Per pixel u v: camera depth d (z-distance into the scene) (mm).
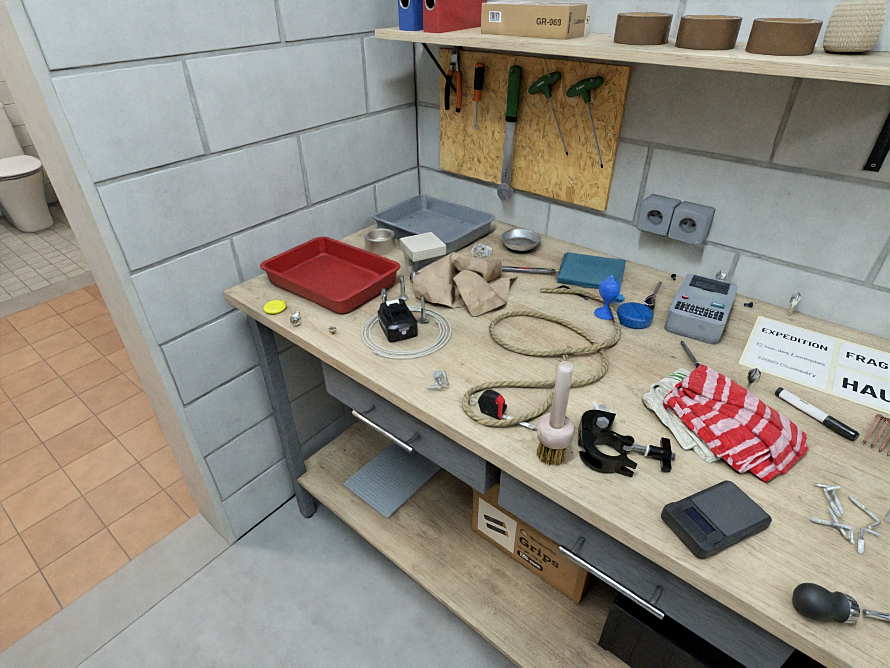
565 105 1303
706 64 899
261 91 1230
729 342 1090
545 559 1326
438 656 1433
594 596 1342
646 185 1279
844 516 747
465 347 1086
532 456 844
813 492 781
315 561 1665
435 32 1227
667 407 885
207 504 1655
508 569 1404
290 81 1277
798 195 1085
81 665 1424
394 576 1621
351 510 1562
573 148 1341
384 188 1657
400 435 1092
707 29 925
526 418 897
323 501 1591
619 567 824
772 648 694
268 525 1775
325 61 1331
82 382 2400
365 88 1461
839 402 939
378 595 1573
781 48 871
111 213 1079
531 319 1169
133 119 1047
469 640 1466
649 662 1150
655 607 753
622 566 818
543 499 872
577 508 779
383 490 1620
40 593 1590
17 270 3303
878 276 1058
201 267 1276
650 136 1221
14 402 2294
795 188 1083
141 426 2165
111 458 2025
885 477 802
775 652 694
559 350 1043
